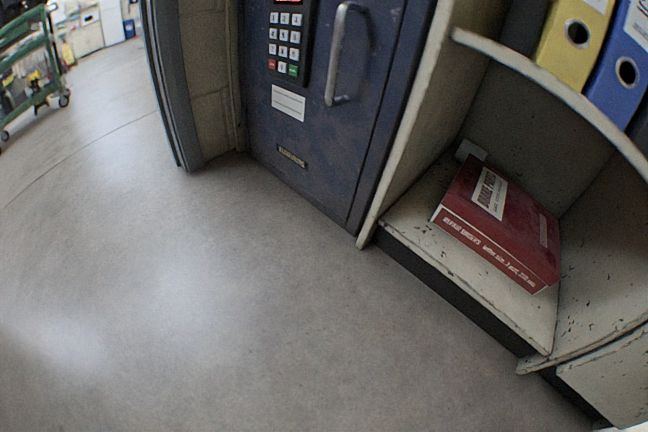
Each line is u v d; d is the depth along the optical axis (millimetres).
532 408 263
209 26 383
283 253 469
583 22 82
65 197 466
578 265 324
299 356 343
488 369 335
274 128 507
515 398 286
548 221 374
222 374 303
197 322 352
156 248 429
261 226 506
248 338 351
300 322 382
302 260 464
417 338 380
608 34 72
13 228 337
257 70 437
